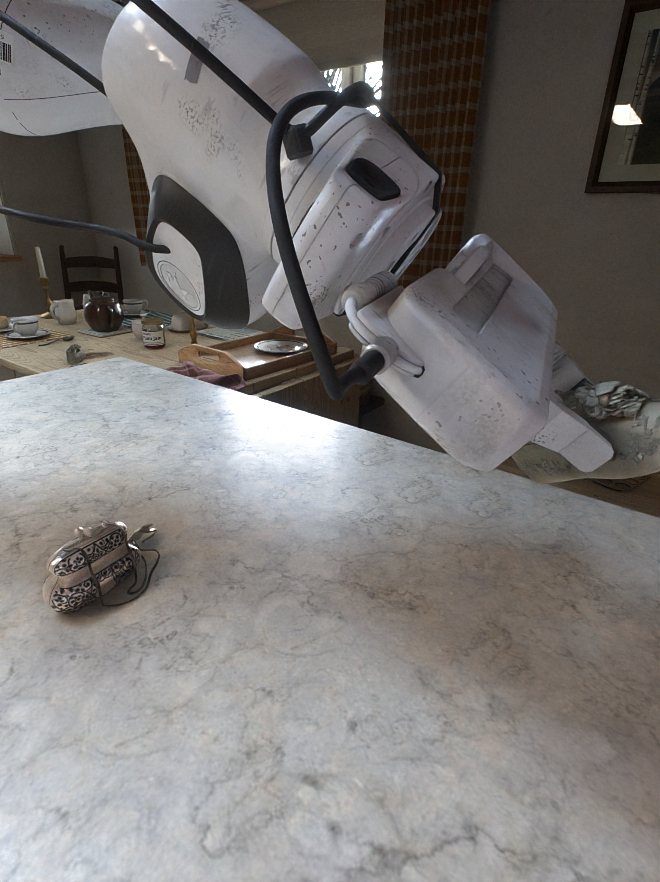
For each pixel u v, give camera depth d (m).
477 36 1.509
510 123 1.629
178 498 0.559
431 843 0.256
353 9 1.922
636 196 1.498
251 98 0.204
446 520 0.530
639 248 1.534
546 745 0.305
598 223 1.575
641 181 1.467
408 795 0.277
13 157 2.733
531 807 0.273
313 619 0.395
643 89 1.404
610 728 0.316
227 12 0.229
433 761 0.294
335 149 0.222
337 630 0.385
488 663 0.360
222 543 0.484
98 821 0.262
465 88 1.590
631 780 0.287
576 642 0.380
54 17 0.324
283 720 0.316
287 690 0.336
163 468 0.624
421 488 0.592
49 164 2.882
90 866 0.244
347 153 0.222
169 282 0.327
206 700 0.327
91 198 3.078
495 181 1.710
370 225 0.191
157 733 0.306
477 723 0.317
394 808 0.270
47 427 0.734
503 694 0.337
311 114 0.227
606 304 1.633
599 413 0.241
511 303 0.263
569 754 0.300
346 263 0.202
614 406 0.238
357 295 0.191
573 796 0.278
